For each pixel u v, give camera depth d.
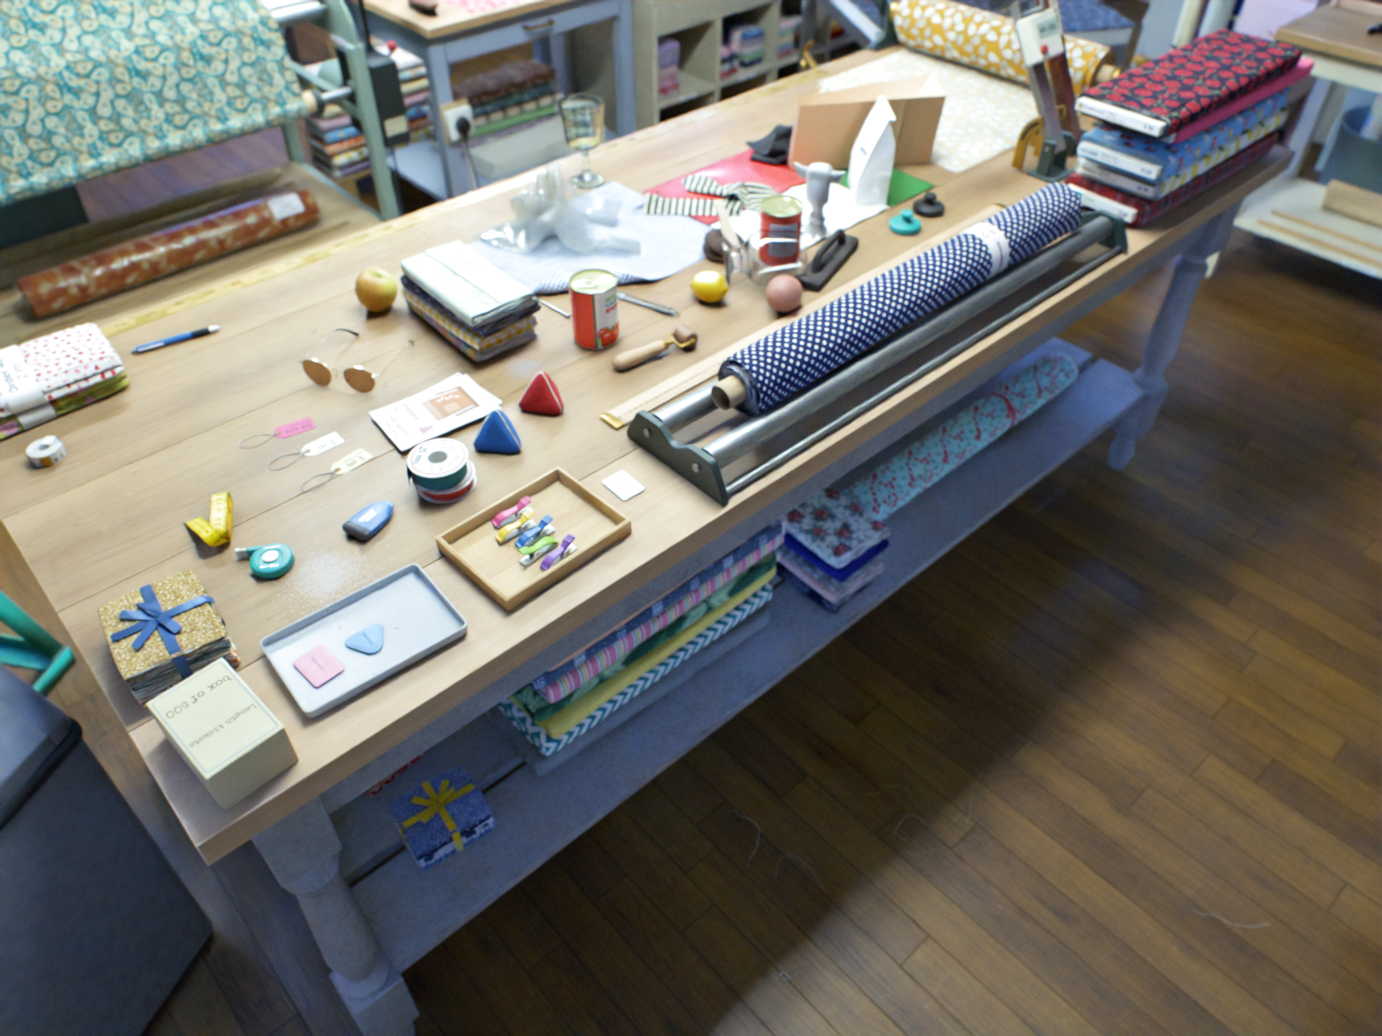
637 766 1.768
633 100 3.684
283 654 1.167
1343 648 2.302
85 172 2.609
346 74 3.057
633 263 1.823
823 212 1.962
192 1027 1.711
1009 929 1.831
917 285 1.551
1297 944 1.810
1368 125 3.569
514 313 1.579
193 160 4.198
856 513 2.004
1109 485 2.709
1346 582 2.450
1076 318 2.019
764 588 1.930
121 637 1.122
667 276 1.791
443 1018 1.721
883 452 2.390
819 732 2.140
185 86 2.701
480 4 3.148
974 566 2.492
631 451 1.440
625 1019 1.719
